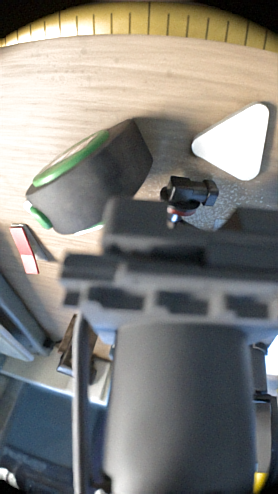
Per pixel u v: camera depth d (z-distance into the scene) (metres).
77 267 0.066
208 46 0.102
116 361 0.083
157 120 0.136
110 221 0.068
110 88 0.127
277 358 0.329
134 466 0.058
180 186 0.143
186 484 0.052
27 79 0.129
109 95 0.130
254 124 0.120
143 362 0.073
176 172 0.159
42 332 0.471
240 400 0.067
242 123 0.121
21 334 0.417
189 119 0.132
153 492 0.053
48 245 0.255
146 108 0.132
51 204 0.116
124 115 0.138
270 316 0.069
